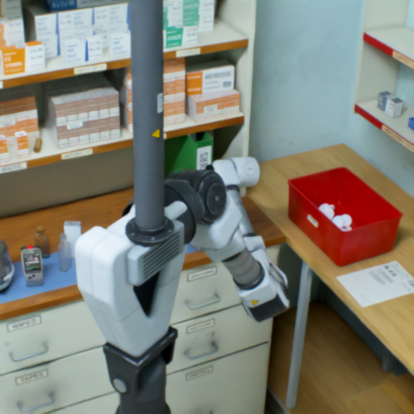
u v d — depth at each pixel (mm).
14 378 2170
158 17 1192
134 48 1217
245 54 2272
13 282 2131
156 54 1221
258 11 2476
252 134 2713
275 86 2654
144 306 1543
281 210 2506
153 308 1537
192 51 2171
